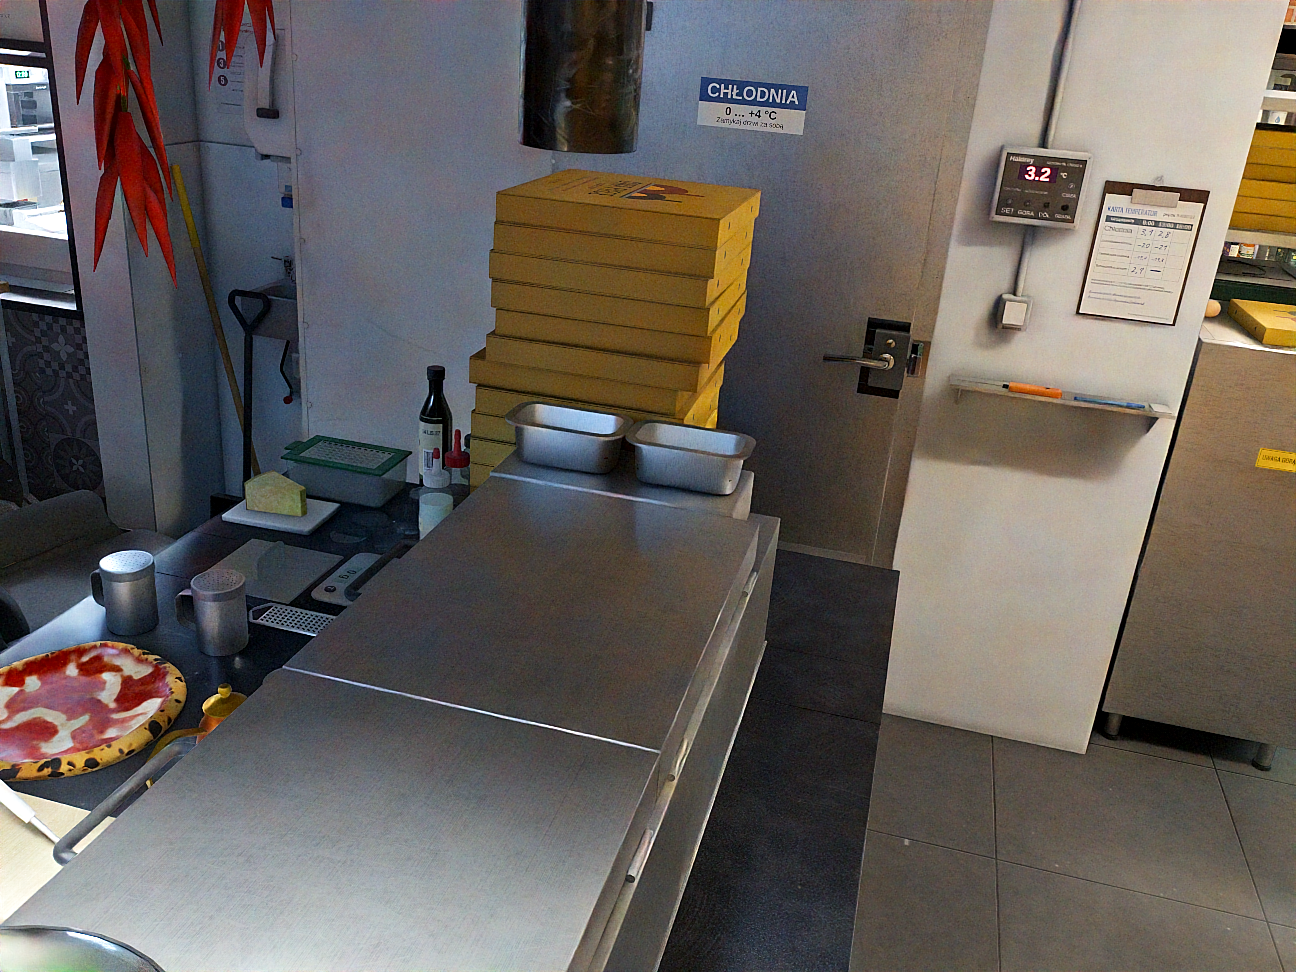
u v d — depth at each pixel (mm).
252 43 3096
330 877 838
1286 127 3353
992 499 2939
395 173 3053
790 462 3003
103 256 3399
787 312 2861
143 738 1388
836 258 2781
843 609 1867
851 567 2015
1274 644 2959
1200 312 2647
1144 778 3045
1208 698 3058
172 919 790
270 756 964
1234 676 3018
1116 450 2811
